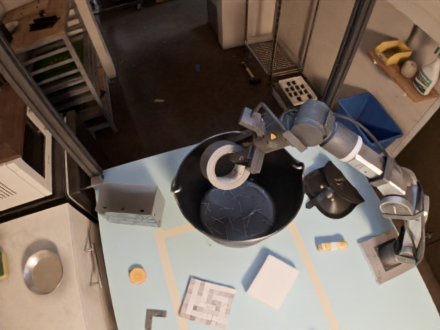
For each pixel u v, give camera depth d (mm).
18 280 781
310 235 856
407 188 499
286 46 2487
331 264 807
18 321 716
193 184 835
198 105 2309
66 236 857
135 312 757
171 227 886
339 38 1793
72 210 937
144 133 2184
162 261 832
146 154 2083
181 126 2204
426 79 1102
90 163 880
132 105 2343
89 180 1145
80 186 1020
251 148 577
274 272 778
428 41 1127
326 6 1775
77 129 1174
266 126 548
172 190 669
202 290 778
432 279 1533
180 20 3007
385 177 472
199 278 804
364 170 491
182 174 758
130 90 2440
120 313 756
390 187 486
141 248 854
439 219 1418
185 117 2249
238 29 2517
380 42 1446
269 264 791
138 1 3070
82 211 1126
